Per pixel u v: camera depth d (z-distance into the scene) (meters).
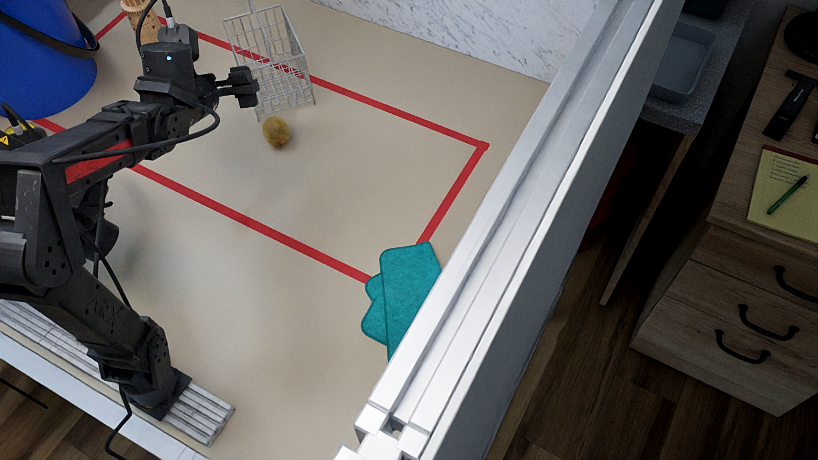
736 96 1.815
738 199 1.228
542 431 1.724
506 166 0.425
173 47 0.811
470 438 0.517
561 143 0.434
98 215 0.843
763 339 1.472
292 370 0.936
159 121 0.765
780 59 1.433
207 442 0.864
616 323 1.891
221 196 1.111
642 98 0.988
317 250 1.047
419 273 1.014
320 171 1.136
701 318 1.531
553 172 0.421
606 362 1.826
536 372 1.815
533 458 1.687
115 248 1.057
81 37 1.226
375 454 0.325
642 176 2.185
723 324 1.505
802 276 1.256
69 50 1.114
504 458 1.688
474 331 0.361
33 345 0.966
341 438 0.881
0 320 0.971
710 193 1.526
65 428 1.757
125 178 1.137
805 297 1.232
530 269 0.395
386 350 0.949
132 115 0.716
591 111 0.450
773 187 1.232
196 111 0.860
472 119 1.196
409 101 1.225
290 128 1.194
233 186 1.122
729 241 1.285
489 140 1.167
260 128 1.195
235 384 0.926
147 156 0.763
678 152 1.321
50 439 1.741
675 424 1.727
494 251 0.399
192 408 0.891
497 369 0.483
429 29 1.289
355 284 1.011
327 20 1.358
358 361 0.941
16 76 1.127
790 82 1.393
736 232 1.214
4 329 0.982
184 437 0.886
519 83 1.244
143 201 1.109
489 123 1.190
